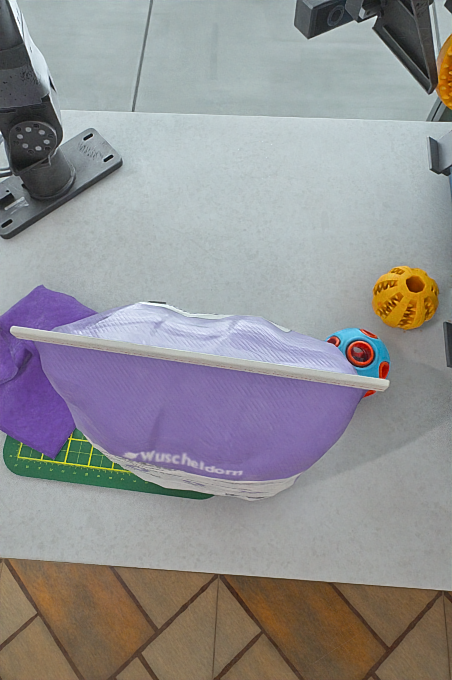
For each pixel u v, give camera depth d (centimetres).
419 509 47.2
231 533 46.8
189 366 26.0
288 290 56.1
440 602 105.5
